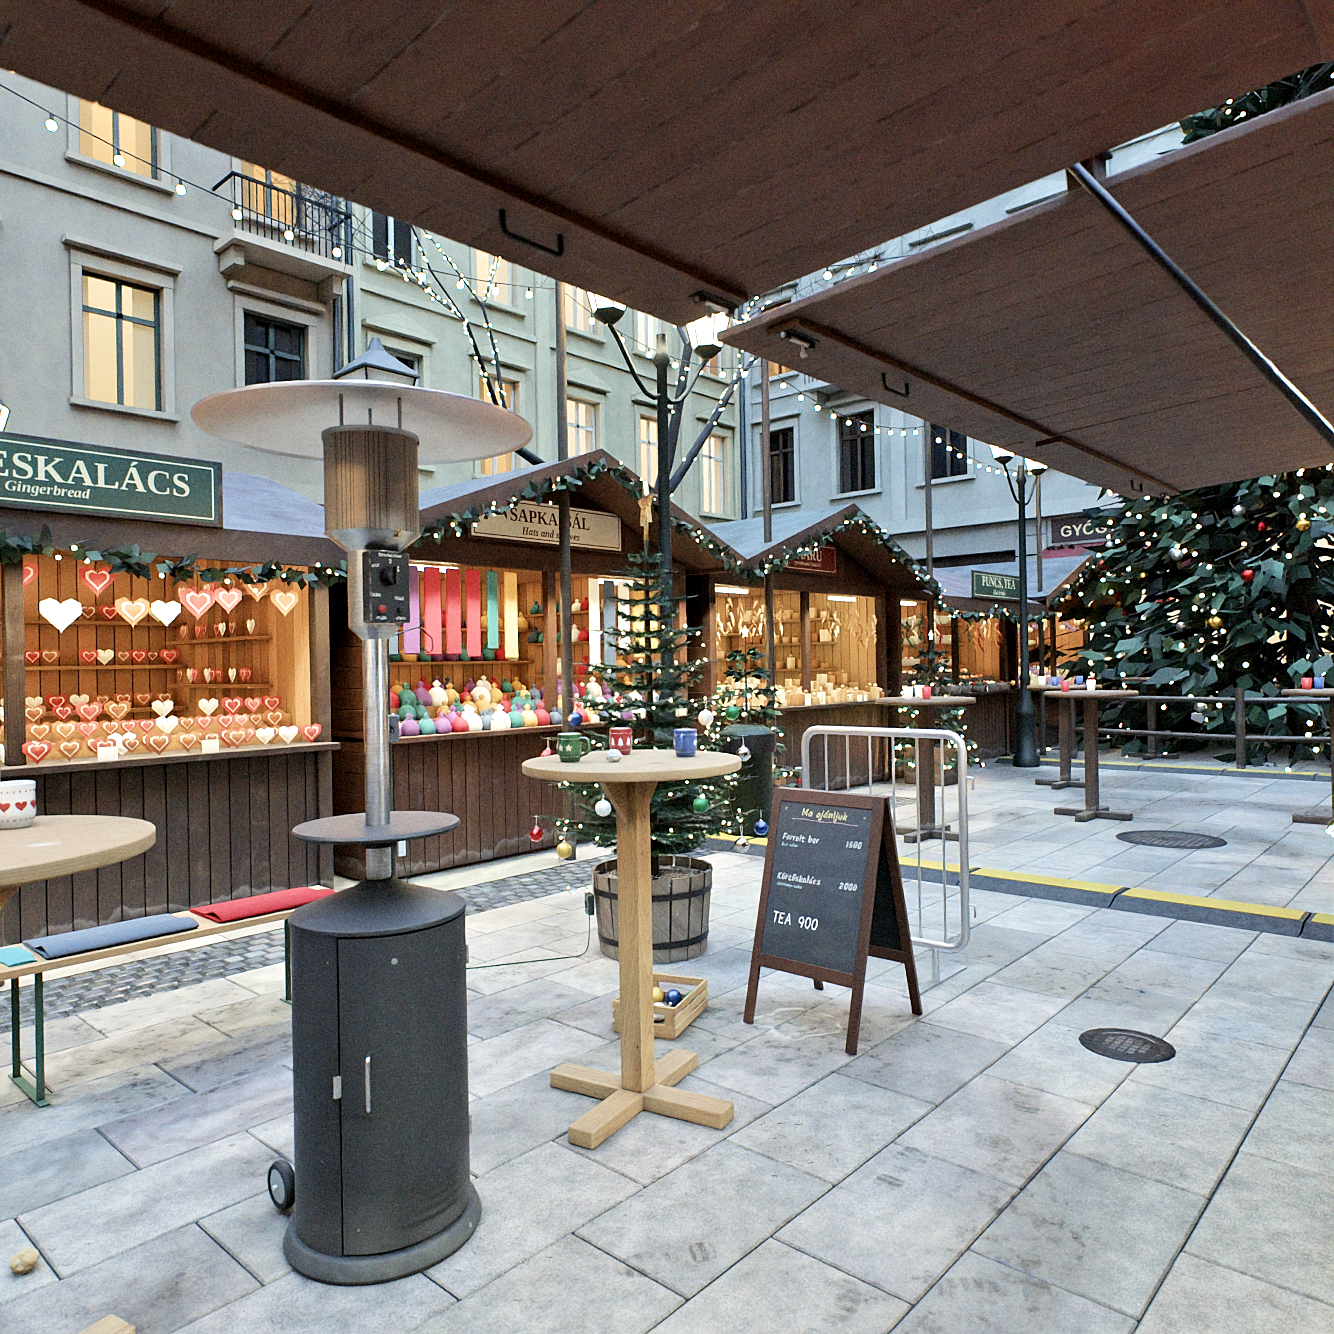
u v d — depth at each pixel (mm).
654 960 4459
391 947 2210
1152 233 1456
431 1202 2259
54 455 4348
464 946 2409
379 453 2303
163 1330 2035
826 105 1087
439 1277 2195
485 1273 2206
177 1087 3228
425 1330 2021
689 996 3688
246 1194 2559
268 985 4260
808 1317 2040
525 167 1172
